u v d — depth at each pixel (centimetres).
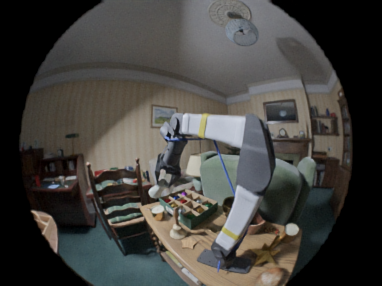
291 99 152.5
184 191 76.2
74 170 95.5
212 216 54.3
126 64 144.0
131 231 106.7
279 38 55.4
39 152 49.2
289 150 173.2
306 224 53.8
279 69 131.6
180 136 34.9
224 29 79.8
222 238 21.4
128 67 151.0
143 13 47.4
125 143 166.0
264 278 7.6
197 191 117.3
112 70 135.1
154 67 175.6
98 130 135.8
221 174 64.1
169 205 57.5
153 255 73.8
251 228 32.4
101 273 26.2
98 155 137.3
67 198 69.6
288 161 195.4
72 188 63.2
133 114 171.6
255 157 14.7
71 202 72.9
